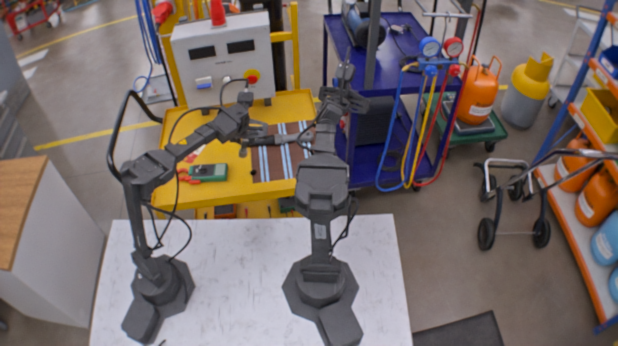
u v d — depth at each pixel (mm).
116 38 3420
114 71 3007
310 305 996
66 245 1521
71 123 2580
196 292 1022
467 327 1653
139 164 782
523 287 1773
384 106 1902
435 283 1818
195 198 1225
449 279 1828
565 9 4276
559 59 3260
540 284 1775
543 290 1750
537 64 2106
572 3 4532
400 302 1012
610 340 1491
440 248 1944
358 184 1947
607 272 1652
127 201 783
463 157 2351
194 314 978
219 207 1801
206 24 1122
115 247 1099
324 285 963
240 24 1110
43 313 1457
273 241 1135
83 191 2153
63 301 1407
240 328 960
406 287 1809
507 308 1705
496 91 1979
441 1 3862
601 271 1662
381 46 1714
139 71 2975
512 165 2314
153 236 1133
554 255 1882
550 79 2996
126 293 1001
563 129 2563
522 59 3170
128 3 4027
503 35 3448
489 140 2196
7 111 1756
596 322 1581
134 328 884
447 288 1797
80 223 1686
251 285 1043
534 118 2420
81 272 1632
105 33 3532
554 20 3920
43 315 1490
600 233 1651
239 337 943
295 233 1154
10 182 1290
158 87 2068
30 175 1318
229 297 1017
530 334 1599
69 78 3006
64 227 1522
